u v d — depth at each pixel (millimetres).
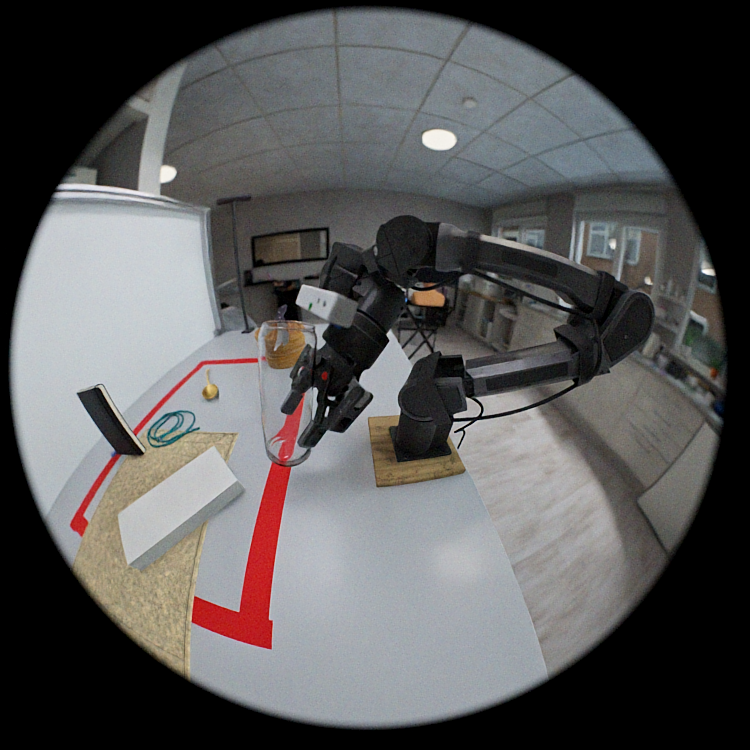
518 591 103
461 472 279
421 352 2647
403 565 167
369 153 1462
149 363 451
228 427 357
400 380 541
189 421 353
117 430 188
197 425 347
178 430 317
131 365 367
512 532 670
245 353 688
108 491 128
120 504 126
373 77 404
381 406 444
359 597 132
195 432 323
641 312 73
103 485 131
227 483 218
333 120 865
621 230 659
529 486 889
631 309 80
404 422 289
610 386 872
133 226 263
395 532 208
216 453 260
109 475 156
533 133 541
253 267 3005
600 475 752
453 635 78
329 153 1427
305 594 129
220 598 94
